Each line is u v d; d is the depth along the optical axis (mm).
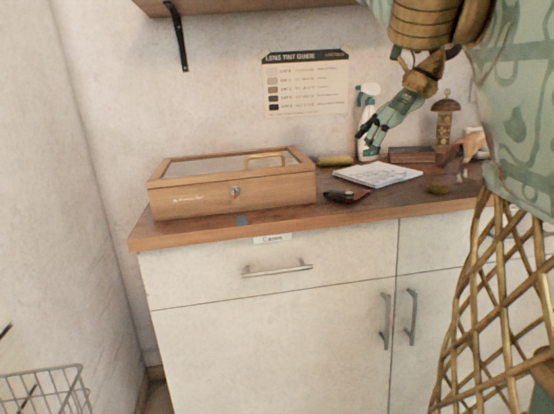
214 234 775
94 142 1172
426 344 995
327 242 841
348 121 1259
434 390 707
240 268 835
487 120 428
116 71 1108
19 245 745
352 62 1192
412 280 912
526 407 1146
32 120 852
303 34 1142
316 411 1029
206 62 1133
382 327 953
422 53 1211
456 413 561
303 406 1015
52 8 1030
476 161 1116
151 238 759
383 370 1008
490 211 871
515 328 1019
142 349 1476
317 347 947
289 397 996
